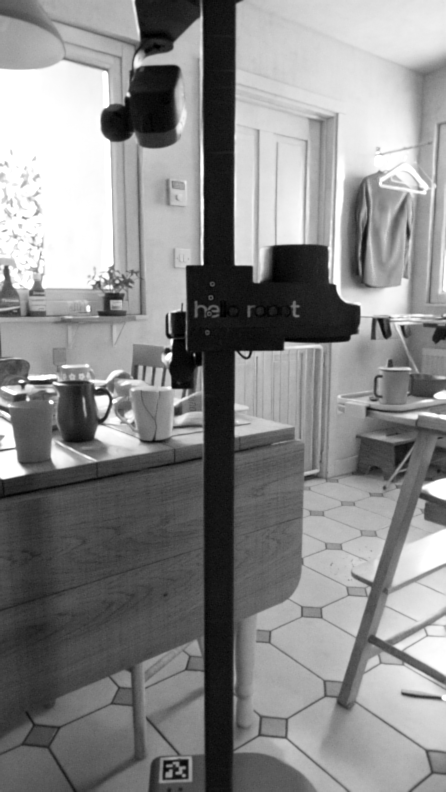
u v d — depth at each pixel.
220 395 0.682
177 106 0.725
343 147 3.127
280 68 2.816
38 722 1.424
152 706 1.481
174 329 0.944
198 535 1.118
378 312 3.508
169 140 0.736
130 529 1.023
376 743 1.356
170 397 1.133
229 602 0.725
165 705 1.484
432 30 2.917
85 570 0.979
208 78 0.625
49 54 1.525
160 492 1.052
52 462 0.996
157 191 2.497
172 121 0.723
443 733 1.387
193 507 1.102
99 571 0.996
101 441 1.146
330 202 3.153
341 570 2.233
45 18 1.352
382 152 3.343
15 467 0.966
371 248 3.298
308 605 1.975
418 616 1.905
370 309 3.459
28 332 2.238
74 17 2.190
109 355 2.459
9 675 0.921
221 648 0.735
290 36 2.828
